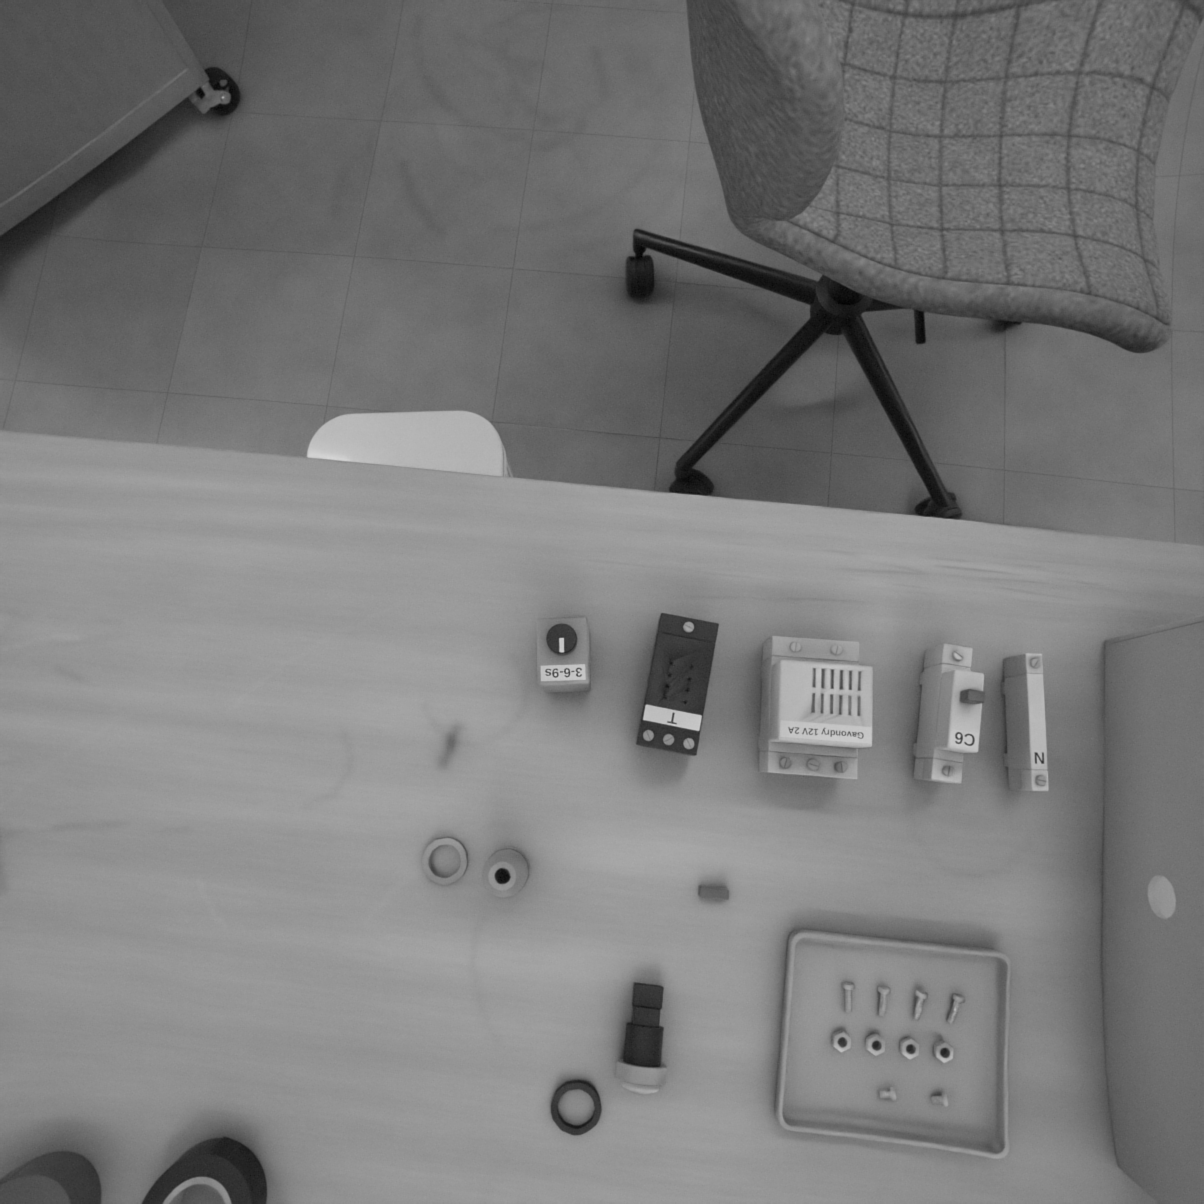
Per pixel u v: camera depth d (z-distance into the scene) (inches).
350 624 21.24
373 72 63.57
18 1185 18.47
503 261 60.32
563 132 62.15
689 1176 18.76
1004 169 36.62
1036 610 20.88
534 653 20.99
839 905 19.74
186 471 22.08
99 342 60.03
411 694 20.88
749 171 29.68
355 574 21.47
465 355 59.08
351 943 19.85
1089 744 20.26
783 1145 18.83
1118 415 57.14
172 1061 19.46
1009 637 20.77
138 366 59.59
